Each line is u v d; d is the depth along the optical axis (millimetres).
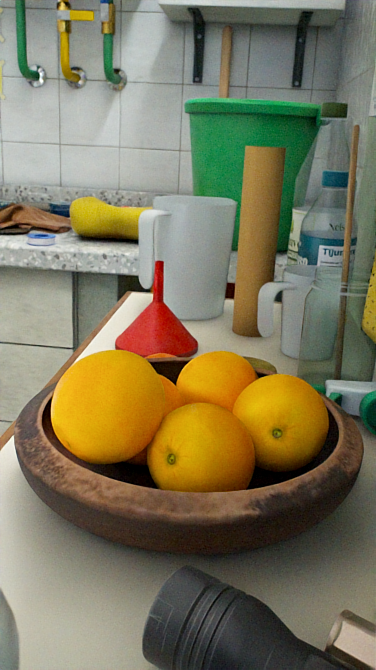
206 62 1427
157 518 303
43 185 1558
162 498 311
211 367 431
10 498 395
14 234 1187
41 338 1176
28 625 295
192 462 335
